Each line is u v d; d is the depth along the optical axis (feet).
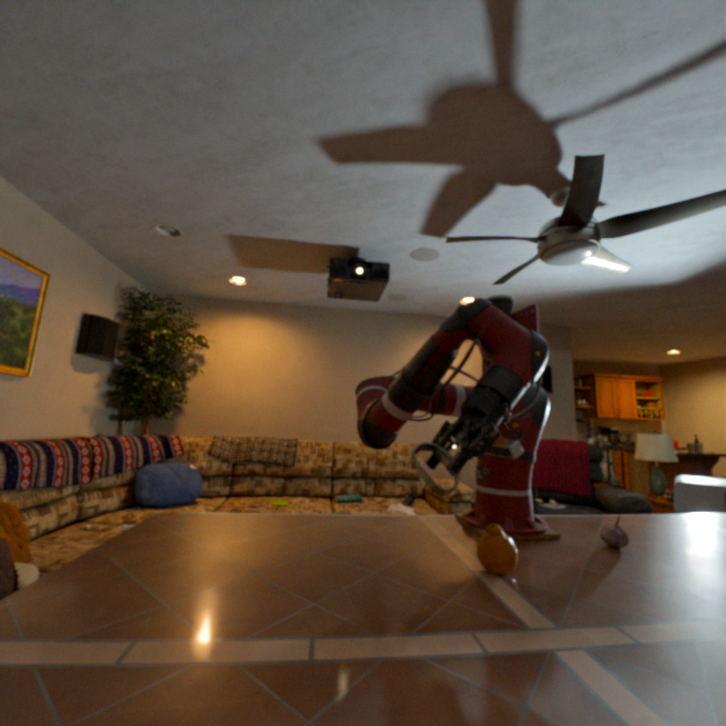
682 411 20.842
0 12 3.654
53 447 6.701
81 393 9.070
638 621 1.530
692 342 16.228
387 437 2.923
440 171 5.927
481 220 7.302
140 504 8.807
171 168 6.082
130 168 6.106
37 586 1.617
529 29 3.698
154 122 5.109
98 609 1.461
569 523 3.138
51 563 5.224
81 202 7.152
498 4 3.484
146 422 10.863
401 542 2.491
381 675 1.157
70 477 6.992
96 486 7.704
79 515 7.332
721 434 18.655
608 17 3.536
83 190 6.754
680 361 20.646
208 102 4.754
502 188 6.281
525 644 1.350
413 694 1.078
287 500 9.943
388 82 4.383
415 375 2.596
